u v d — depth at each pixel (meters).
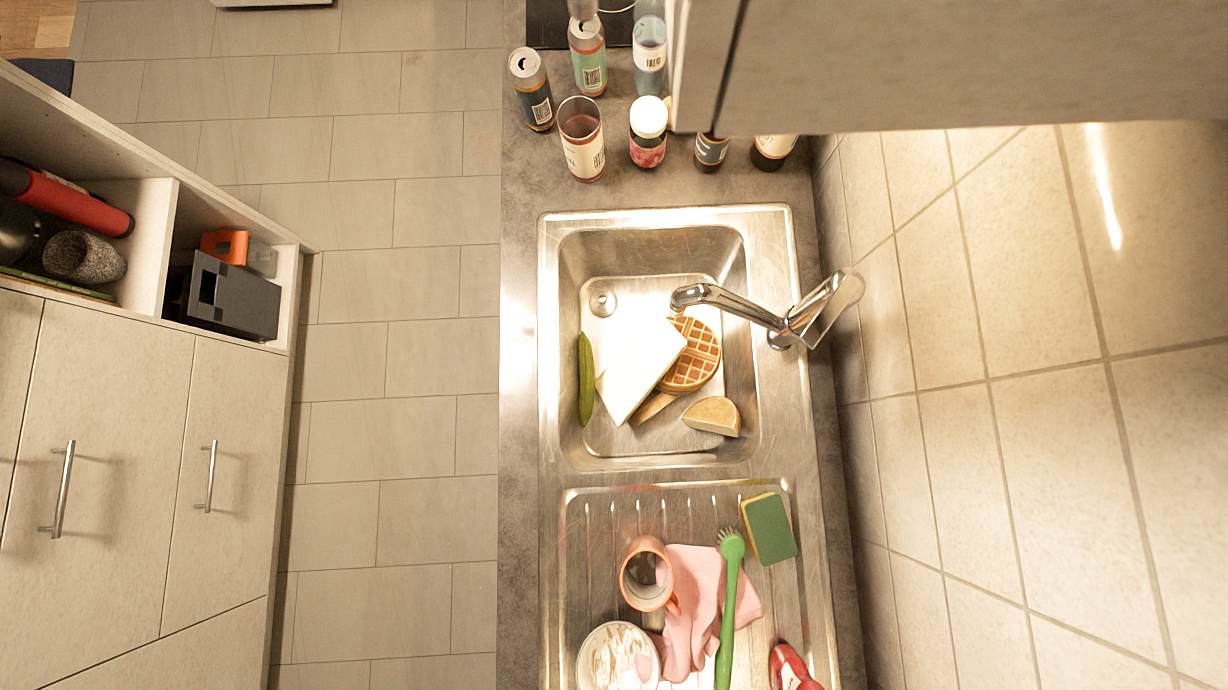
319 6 1.835
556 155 0.750
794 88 0.156
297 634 1.451
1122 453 0.284
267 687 1.425
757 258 0.721
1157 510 0.266
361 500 1.522
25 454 0.842
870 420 0.587
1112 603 0.293
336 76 1.784
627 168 0.747
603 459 0.817
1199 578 0.247
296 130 1.743
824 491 0.666
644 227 0.730
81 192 1.024
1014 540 0.368
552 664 0.621
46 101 0.893
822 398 0.688
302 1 1.771
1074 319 0.311
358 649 1.446
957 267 0.420
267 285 1.456
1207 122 0.236
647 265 0.864
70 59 1.771
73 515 0.909
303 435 1.556
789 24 0.132
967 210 0.405
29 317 0.855
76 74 1.772
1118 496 0.287
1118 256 0.282
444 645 1.451
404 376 1.592
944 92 0.162
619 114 0.763
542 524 0.650
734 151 0.755
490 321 1.629
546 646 0.624
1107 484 0.294
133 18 1.816
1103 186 0.289
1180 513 0.254
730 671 0.612
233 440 1.277
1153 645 0.271
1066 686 0.328
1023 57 0.148
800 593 0.644
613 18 0.787
